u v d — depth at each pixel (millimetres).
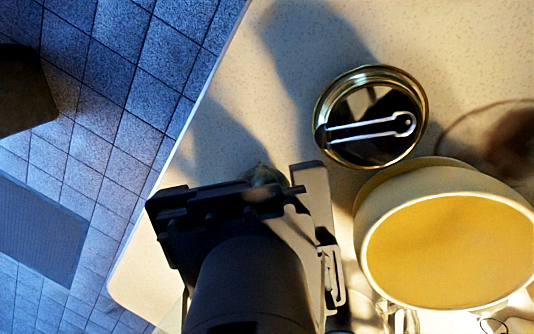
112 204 1375
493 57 172
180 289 352
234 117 227
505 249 197
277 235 130
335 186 237
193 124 238
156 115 1087
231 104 223
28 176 1412
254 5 187
